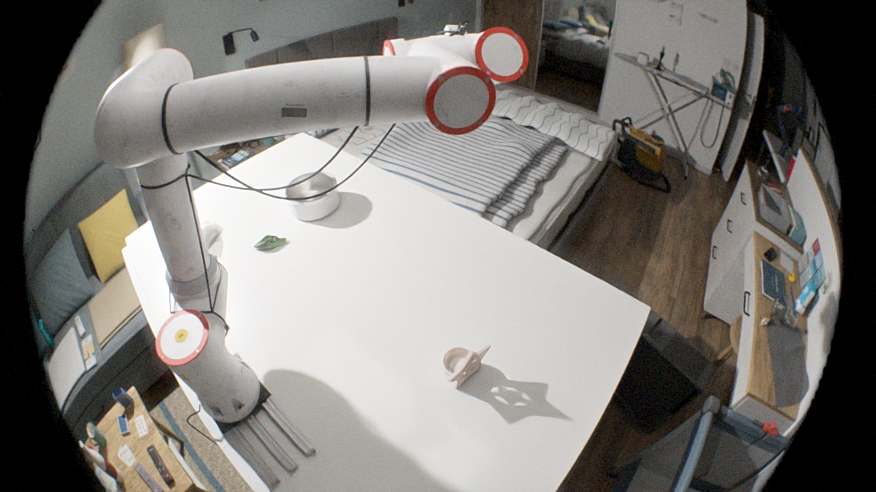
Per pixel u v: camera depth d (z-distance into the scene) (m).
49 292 1.068
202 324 0.540
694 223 2.501
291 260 0.982
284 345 0.788
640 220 2.504
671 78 2.549
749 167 1.669
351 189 1.220
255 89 0.308
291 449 0.612
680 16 2.395
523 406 0.693
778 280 1.029
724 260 1.678
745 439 0.692
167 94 0.280
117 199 1.510
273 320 0.836
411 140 2.063
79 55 0.925
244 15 1.862
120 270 1.520
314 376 0.736
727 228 1.735
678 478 0.659
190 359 0.489
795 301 0.956
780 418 0.642
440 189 1.713
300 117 0.336
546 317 0.855
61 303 1.151
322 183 1.181
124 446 0.829
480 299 0.896
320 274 0.948
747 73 2.402
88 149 1.354
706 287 1.856
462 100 0.373
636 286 2.046
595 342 0.798
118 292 1.390
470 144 2.062
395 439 0.644
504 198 1.750
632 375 1.352
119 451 0.800
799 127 2.953
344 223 1.095
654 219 2.519
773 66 3.805
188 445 1.280
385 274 0.952
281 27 2.141
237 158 2.048
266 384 0.712
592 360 0.764
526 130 2.216
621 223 2.473
